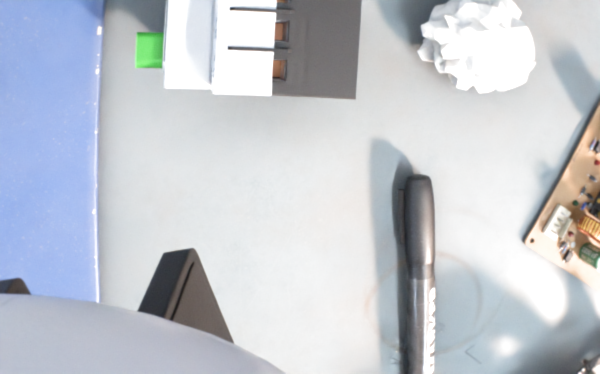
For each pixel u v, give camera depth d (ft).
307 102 1.024
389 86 1.040
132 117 0.981
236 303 1.083
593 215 1.150
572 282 1.201
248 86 0.704
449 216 1.114
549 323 1.214
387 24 1.015
